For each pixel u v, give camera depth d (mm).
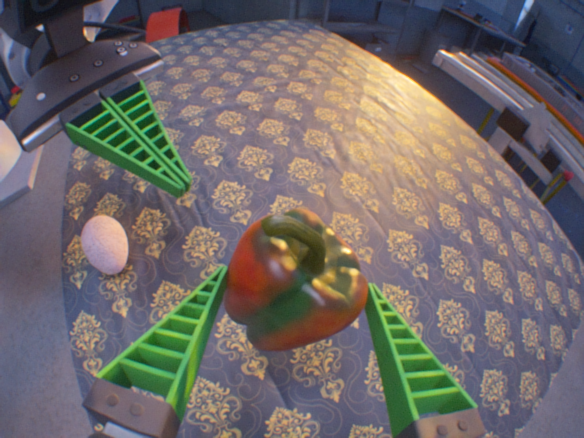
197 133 431
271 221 104
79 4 89
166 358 80
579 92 1697
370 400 223
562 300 286
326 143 436
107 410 52
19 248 273
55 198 332
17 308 223
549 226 380
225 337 253
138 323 249
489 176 438
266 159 403
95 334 232
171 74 568
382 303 124
